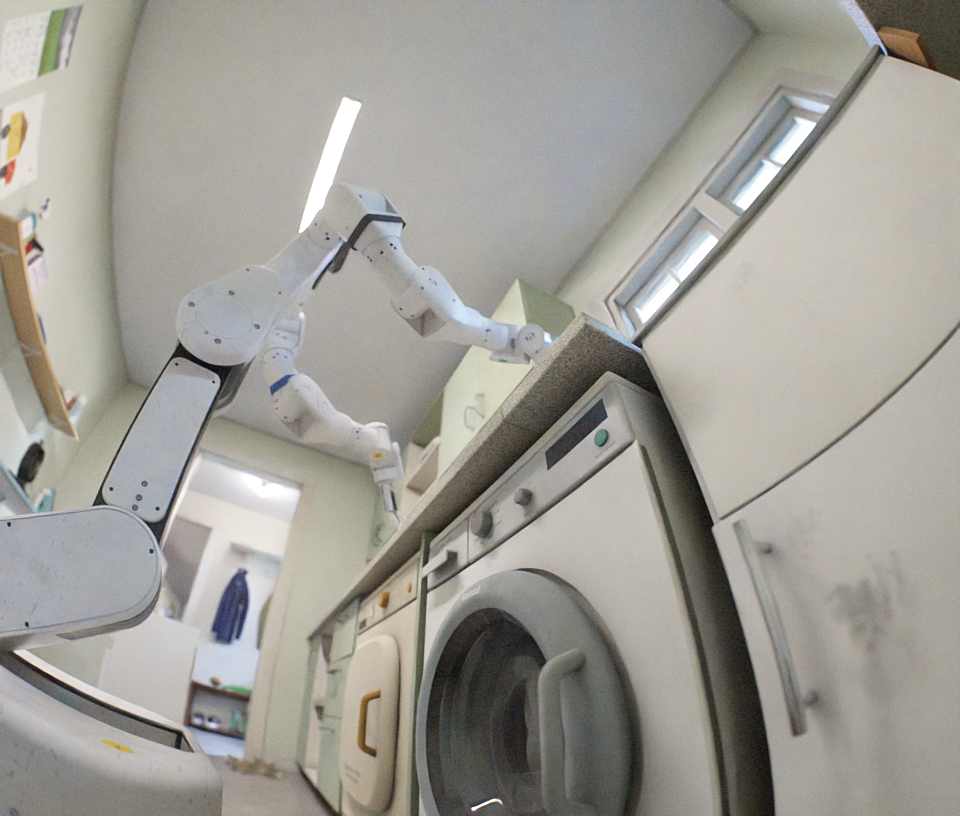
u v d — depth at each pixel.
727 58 1.173
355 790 0.648
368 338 2.345
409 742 0.586
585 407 0.518
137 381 2.536
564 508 0.488
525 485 0.587
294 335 1.052
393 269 0.817
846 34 0.573
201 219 1.710
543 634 0.362
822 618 0.197
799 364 0.290
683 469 0.439
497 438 0.662
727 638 0.288
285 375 0.937
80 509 0.297
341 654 1.296
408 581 0.896
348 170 1.623
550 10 1.125
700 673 0.247
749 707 0.243
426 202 1.761
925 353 0.180
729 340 0.375
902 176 0.197
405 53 1.258
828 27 0.622
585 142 1.545
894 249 0.211
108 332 2.031
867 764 0.103
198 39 1.043
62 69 0.619
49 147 0.837
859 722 0.130
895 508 0.176
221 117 1.351
